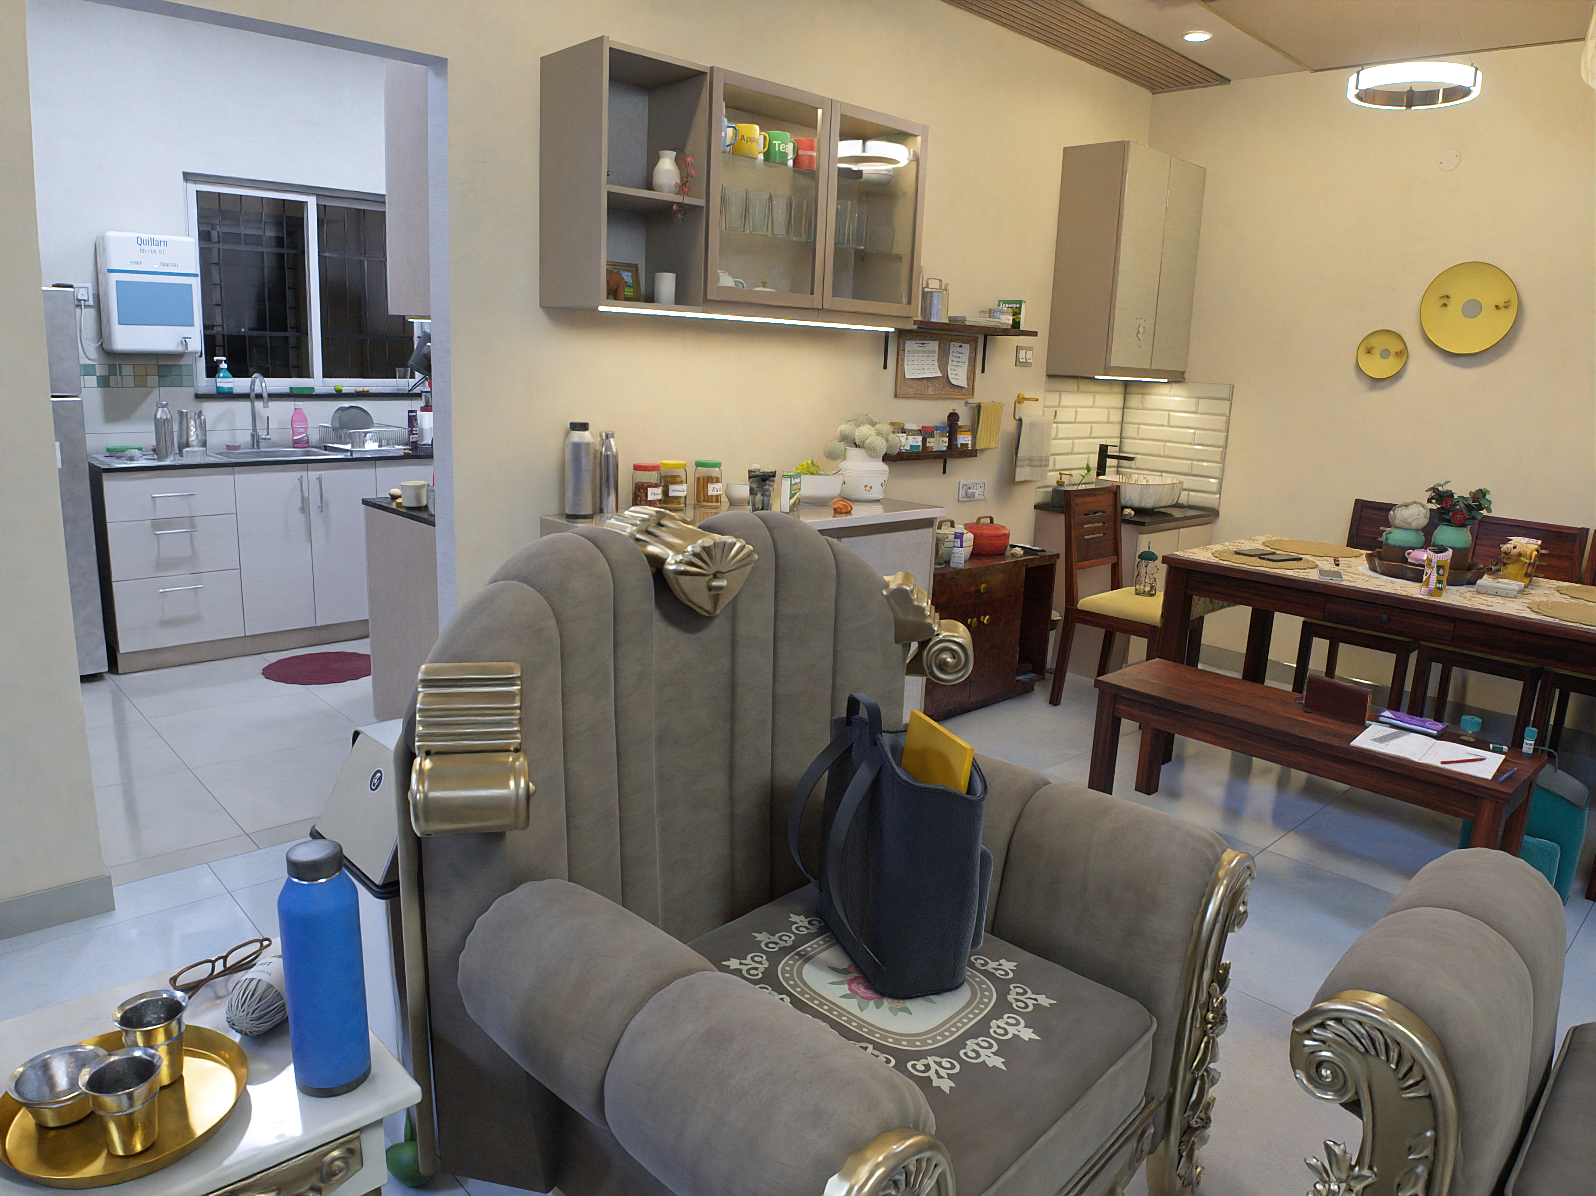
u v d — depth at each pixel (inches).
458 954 55.49
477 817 47.99
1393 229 168.95
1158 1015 60.97
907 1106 39.76
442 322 112.62
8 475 86.51
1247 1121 76.72
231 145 182.99
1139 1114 60.11
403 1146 67.51
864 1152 37.63
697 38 125.43
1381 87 167.14
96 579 160.42
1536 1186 45.50
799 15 135.30
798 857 63.78
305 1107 43.54
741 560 65.92
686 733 68.40
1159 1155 64.72
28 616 89.45
